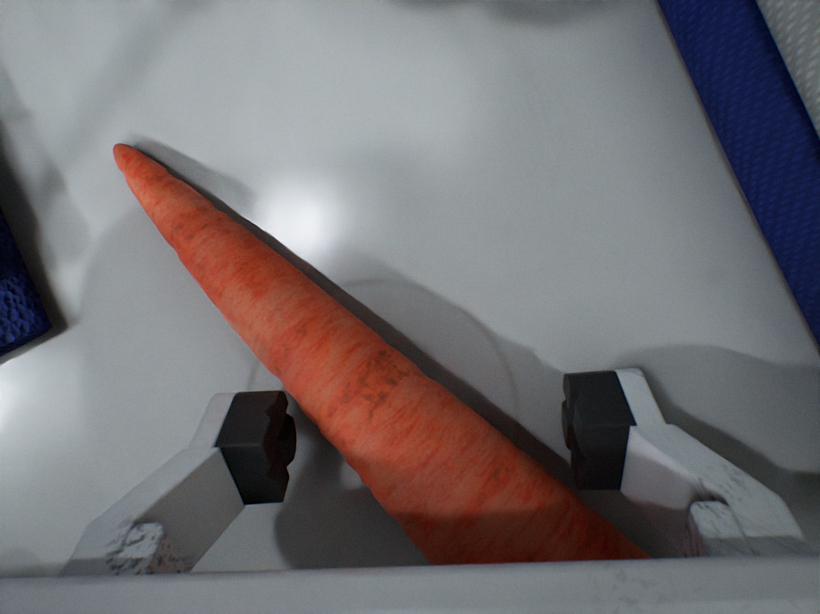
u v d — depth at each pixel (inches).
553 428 5.24
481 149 5.22
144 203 5.21
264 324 4.68
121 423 5.77
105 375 5.77
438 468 4.27
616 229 5.10
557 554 4.12
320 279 5.45
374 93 5.32
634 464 4.15
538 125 5.15
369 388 4.47
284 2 5.39
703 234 5.01
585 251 5.14
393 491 4.37
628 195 5.07
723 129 4.54
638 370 4.51
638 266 5.09
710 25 4.28
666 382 5.10
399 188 5.33
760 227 4.66
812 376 4.94
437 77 5.24
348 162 5.38
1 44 5.77
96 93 5.66
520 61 5.14
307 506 5.56
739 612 2.63
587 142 5.10
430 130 5.27
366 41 5.31
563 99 5.11
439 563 4.37
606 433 4.12
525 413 5.26
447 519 4.21
